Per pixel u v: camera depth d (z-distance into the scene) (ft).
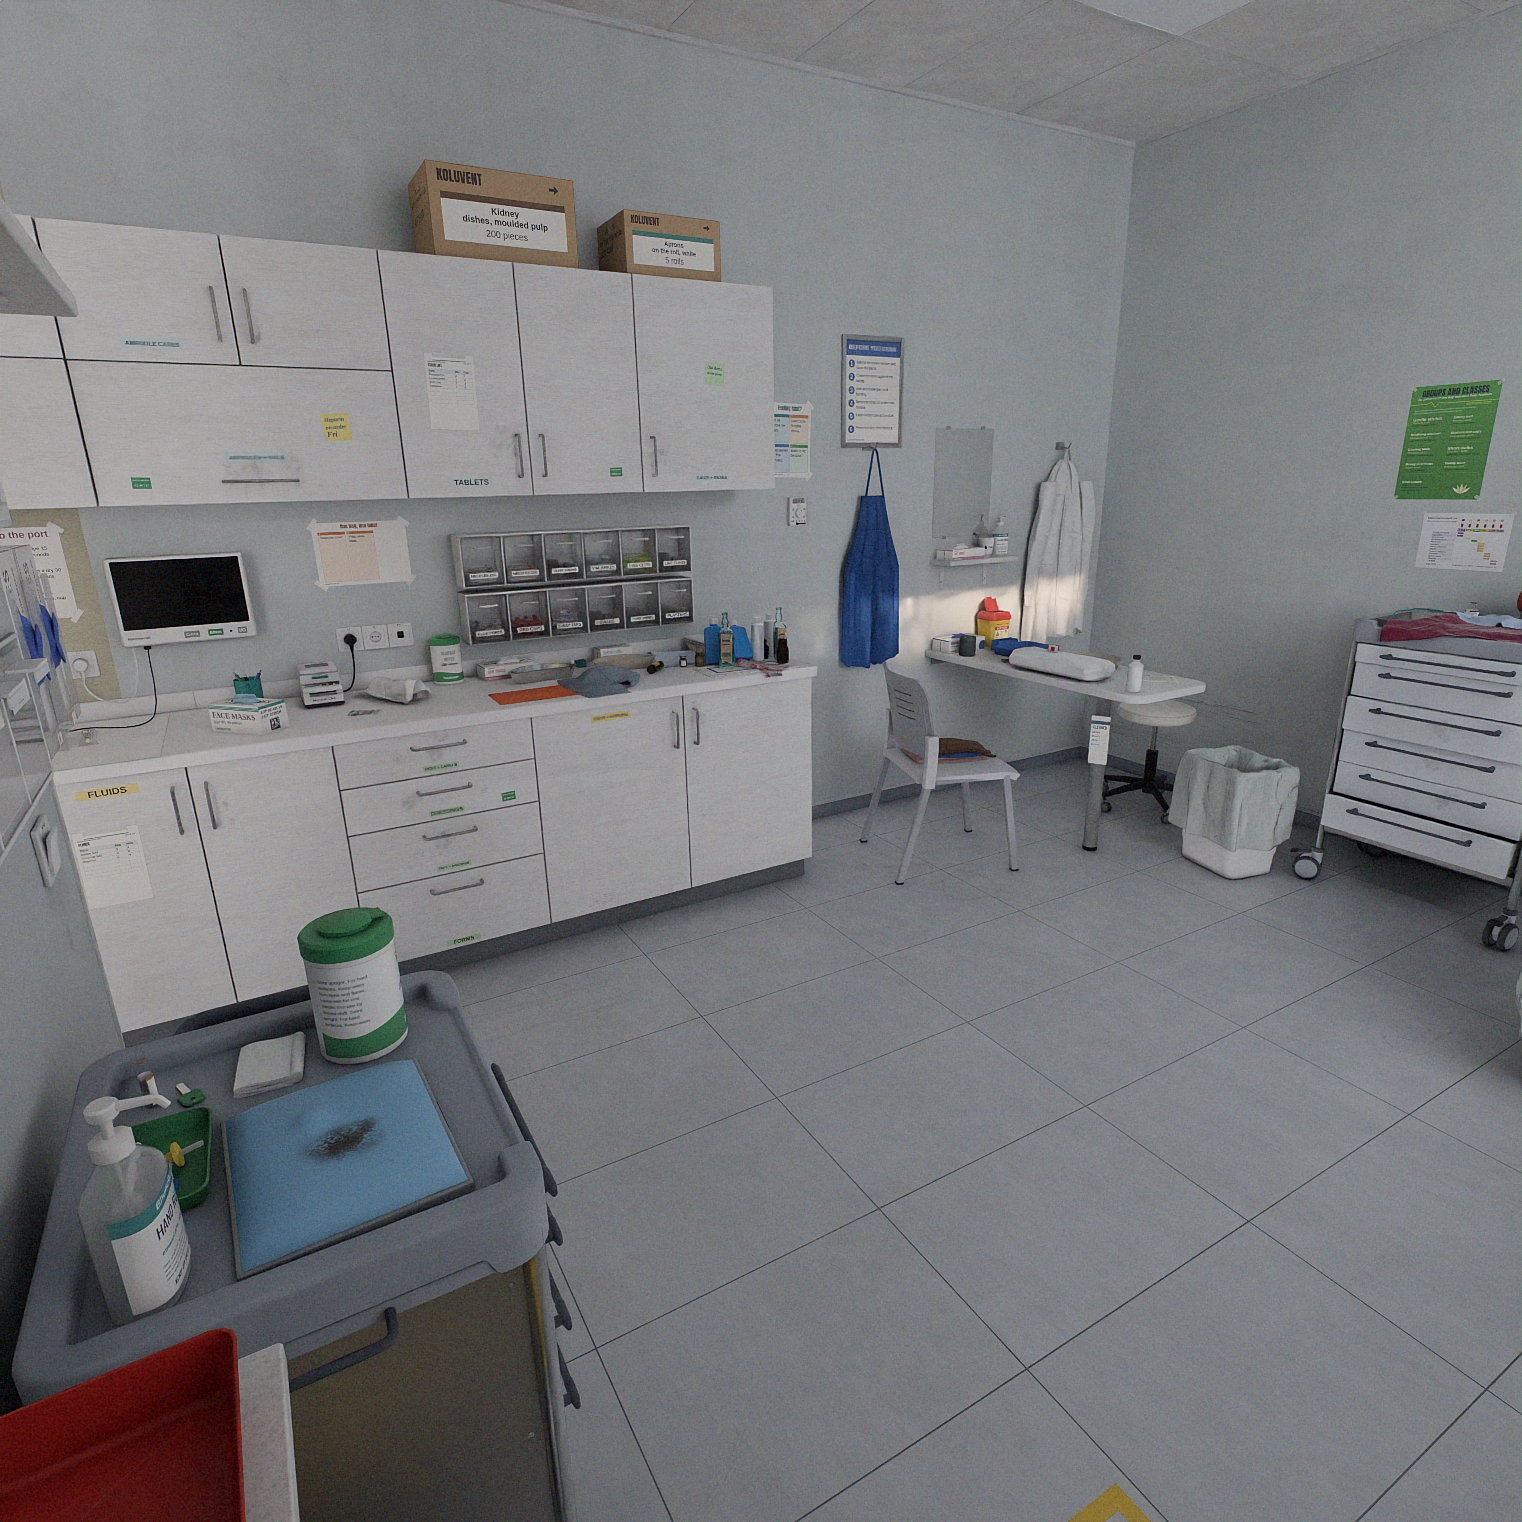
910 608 14.316
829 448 12.857
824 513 13.086
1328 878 11.919
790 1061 8.402
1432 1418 5.119
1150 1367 5.451
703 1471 4.930
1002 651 14.030
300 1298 2.537
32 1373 2.286
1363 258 11.744
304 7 8.729
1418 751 10.523
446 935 9.822
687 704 10.586
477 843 9.735
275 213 9.023
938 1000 9.331
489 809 9.708
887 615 13.821
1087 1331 5.690
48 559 8.815
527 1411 3.149
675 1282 6.103
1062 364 14.613
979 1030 8.811
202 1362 2.019
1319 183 12.044
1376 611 12.317
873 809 13.284
